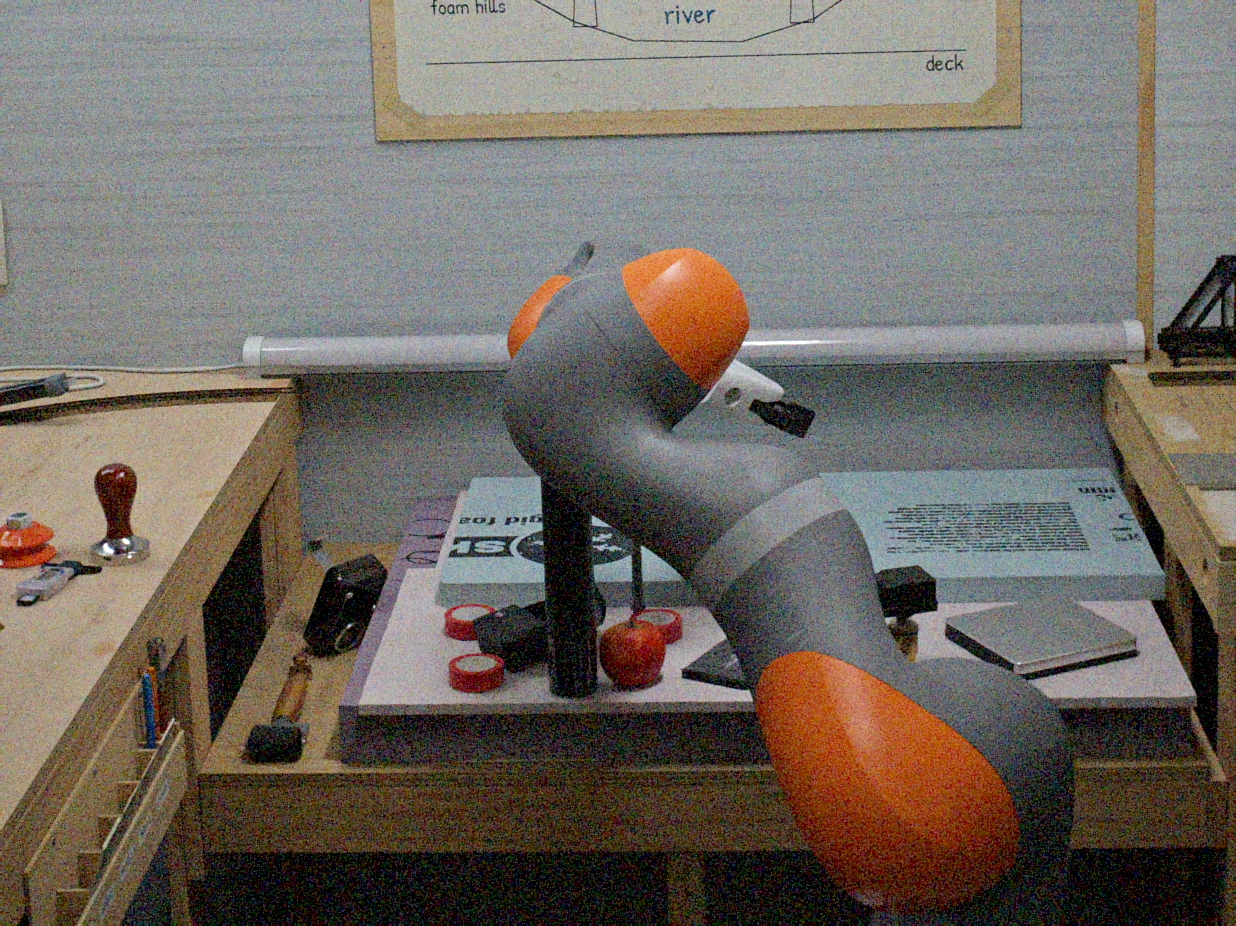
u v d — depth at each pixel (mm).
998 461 3015
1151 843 2363
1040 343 2917
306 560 3027
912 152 2954
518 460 3055
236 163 3011
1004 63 2921
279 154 3006
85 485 2586
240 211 3022
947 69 2927
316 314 3039
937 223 2967
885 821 1692
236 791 2415
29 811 1842
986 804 1708
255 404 2877
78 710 1986
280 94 2992
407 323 3033
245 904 3188
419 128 2981
